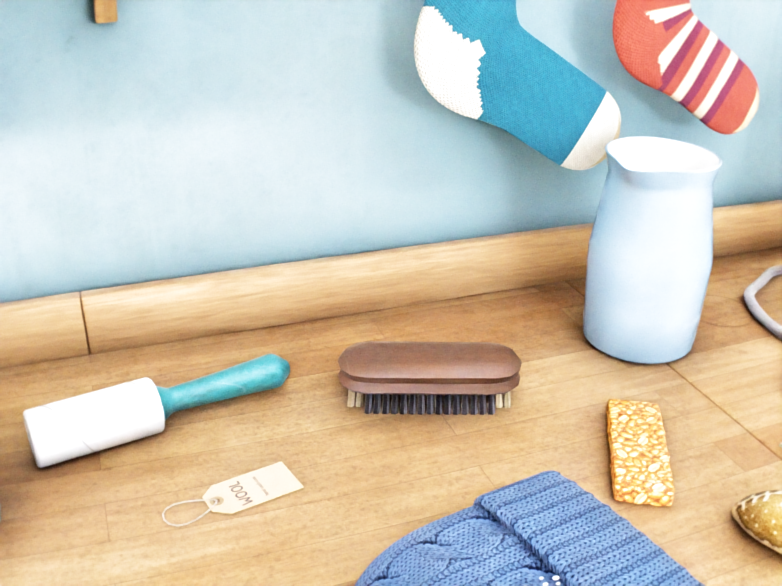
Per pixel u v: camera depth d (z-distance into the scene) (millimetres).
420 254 852
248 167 778
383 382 683
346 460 641
